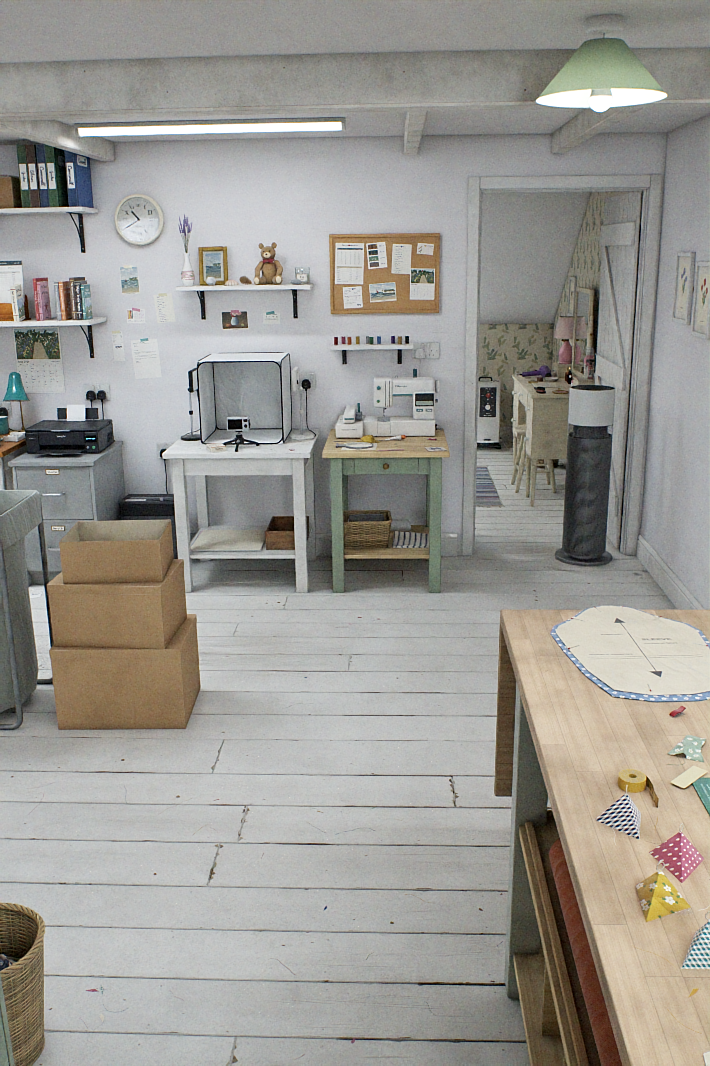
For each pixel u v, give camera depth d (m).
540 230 7.251
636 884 1.214
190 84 2.881
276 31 2.543
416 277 5.132
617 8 2.331
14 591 3.597
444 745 3.438
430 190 5.015
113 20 2.386
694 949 1.070
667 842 1.252
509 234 7.304
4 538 3.396
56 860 2.808
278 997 2.280
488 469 7.707
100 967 2.381
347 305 5.188
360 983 2.326
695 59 2.805
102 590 3.441
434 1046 2.130
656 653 1.894
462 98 2.862
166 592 3.500
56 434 5.064
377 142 4.959
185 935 2.492
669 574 4.841
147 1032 2.179
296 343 5.266
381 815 3.017
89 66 2.877
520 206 6.989
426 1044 2.136
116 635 3.489
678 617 2.088
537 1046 1.961
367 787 3.176
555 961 1.711
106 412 5.417
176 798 3.125
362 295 5.170
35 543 5.052
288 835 2.919
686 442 4.601
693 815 1.360
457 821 2.979
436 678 3.977
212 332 5.268
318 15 2.375
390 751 3.402
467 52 2.826
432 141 4.947
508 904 2.245
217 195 5.065
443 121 4.402
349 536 5.011
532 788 2.103
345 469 4.807
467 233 5.056
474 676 3.990
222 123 4.234
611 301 5.649
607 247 5.820
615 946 1.106
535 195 6.871
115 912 2.583
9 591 3.576
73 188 4.822
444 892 2.649
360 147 4.969
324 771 3.277
